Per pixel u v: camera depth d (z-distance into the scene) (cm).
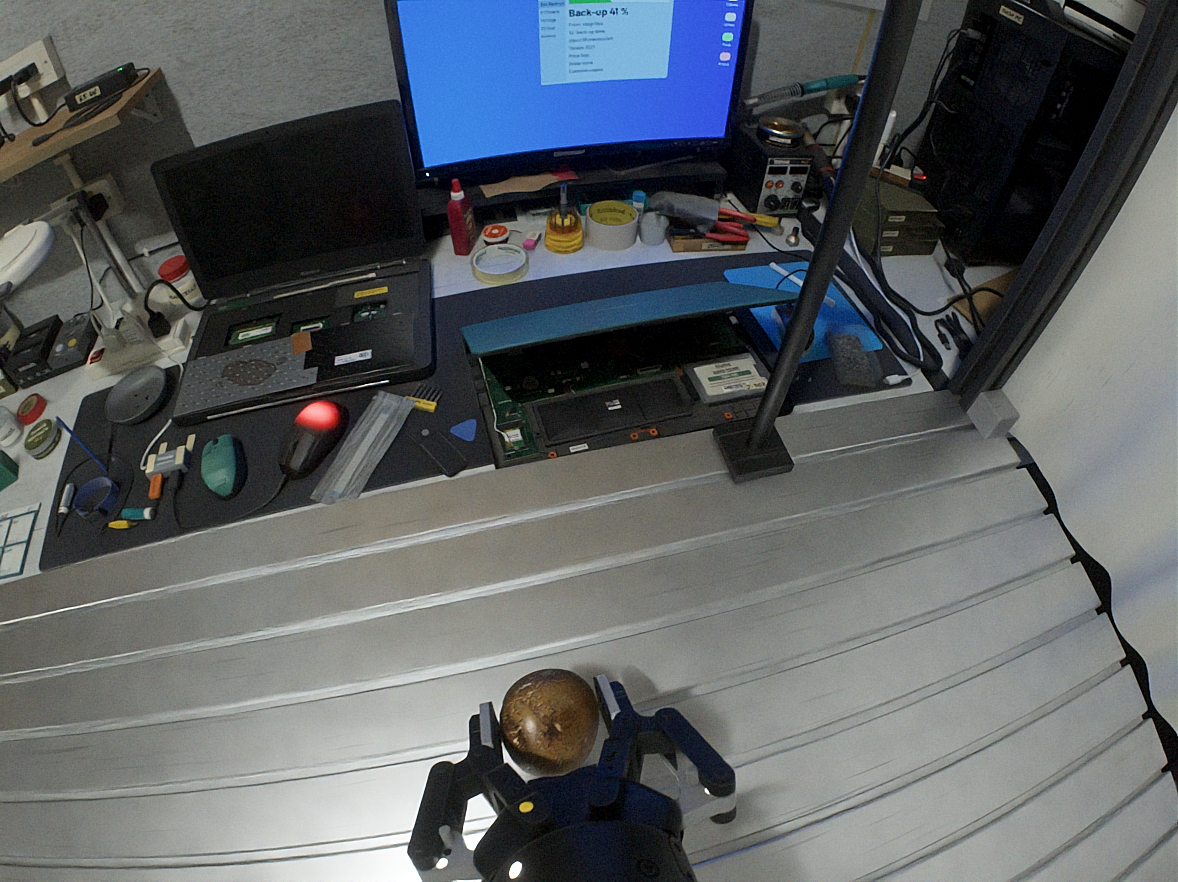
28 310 81.9
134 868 34.6
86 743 39.3
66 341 77.8
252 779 40.0
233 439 67.4
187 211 69.7
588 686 31.6
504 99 73.3
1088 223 34.7
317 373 71.6
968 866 34.6
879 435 55.1
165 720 42.0
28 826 34.8
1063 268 39.1
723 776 22.0
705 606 46.4
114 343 75.0
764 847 36.7
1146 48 21.9
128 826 36.1
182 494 65.7
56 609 45.5
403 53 63.6
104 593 46.5
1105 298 38.8
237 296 82.0
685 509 50.8
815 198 93.4
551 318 67.3
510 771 24.0
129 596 46.6
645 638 44.9
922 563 47.8
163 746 39.7
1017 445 67.0
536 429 69.4
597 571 48.0
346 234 79.3
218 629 45.1
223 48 61.0
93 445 70.3
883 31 21.5
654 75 74.2
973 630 44.4
